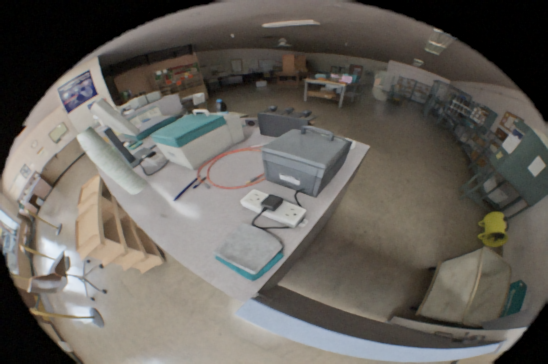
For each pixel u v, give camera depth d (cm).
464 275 59.9
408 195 152.7
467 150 215.9
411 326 61.5
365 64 613.6
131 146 66.0
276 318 18.7
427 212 140.3
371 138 217.3
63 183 207.1
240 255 31.5
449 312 48.7
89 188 79.0
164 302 94.3
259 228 36.5
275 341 81.5
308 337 16.7
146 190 45.2
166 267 112.3
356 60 604.9
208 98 392.0
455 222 132.3
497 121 102.3
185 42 118.7
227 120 44.5
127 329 69.1
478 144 181.1
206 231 37.0
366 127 241.4
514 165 56.0
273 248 32.5
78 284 83.2
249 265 30.1
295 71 441.7
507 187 112.7
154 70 178.9
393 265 112.6
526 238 55.4
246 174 47.2
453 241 119.9
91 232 57.2
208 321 88.9
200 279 108.6
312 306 46.7
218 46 263.2
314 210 40.0
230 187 43.7
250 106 305.8
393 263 113.6
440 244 119.5
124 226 100.3
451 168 188.5
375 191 154.9
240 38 194.4
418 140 231.6
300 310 29.8
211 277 30.9
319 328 17.6
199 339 78.1
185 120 42.1
